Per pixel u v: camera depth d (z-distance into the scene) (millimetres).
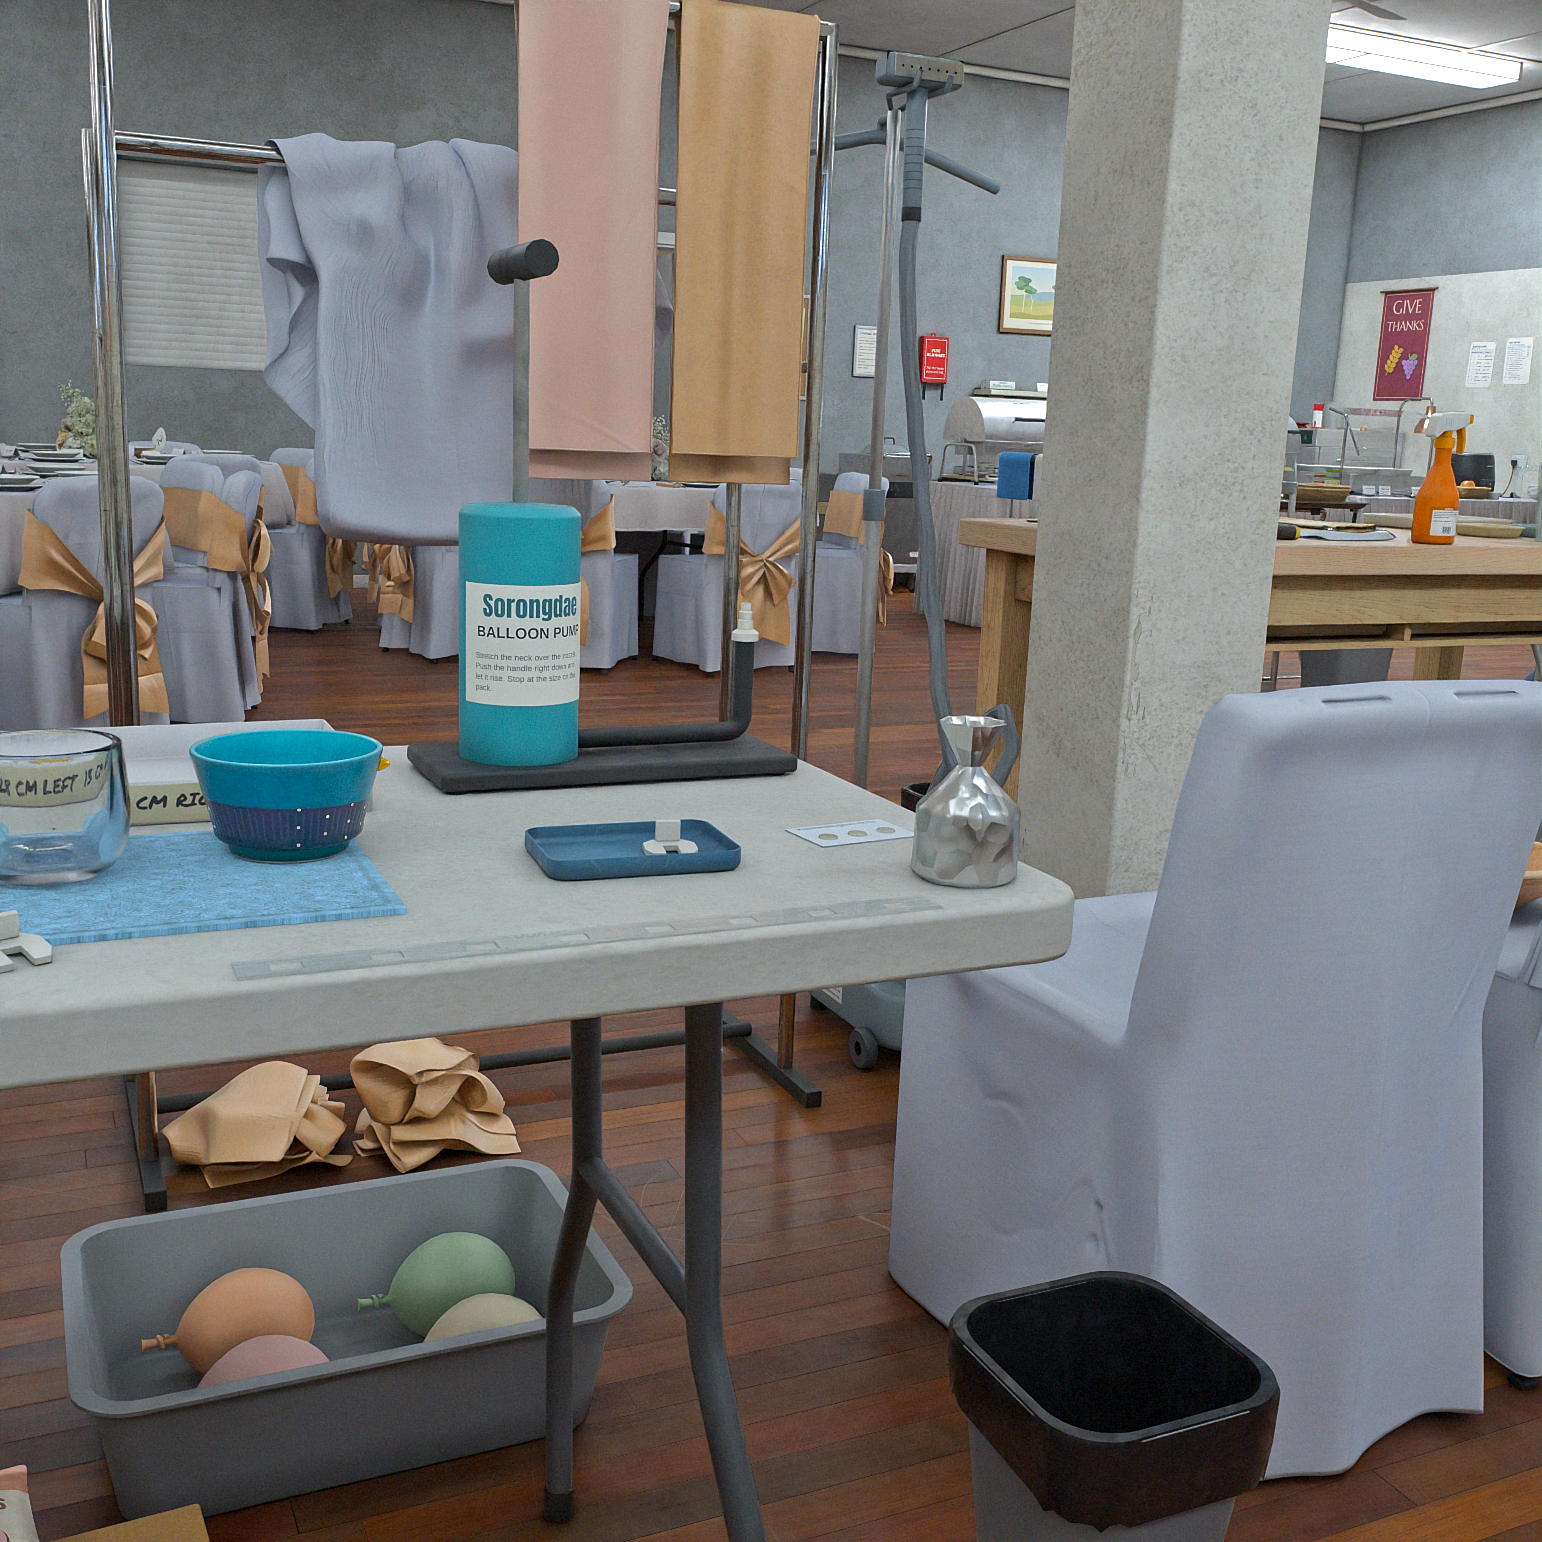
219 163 8564
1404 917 1509
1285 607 2707
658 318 2524
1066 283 2252
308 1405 1502
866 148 10083
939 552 8866
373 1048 2265
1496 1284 1808
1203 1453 1177
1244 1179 1525
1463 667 7820
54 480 4323
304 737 1049
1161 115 2050
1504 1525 1566
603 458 2251
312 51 8642
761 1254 2020
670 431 2279
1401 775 1471
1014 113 10462
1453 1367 1718
